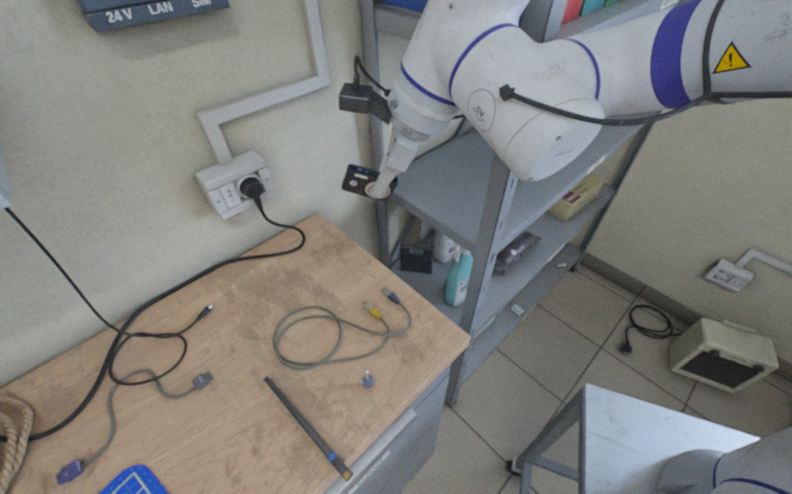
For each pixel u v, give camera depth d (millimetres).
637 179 1426
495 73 343
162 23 456
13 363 543
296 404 511
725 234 1298
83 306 571
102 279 570
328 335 589
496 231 667
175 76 496
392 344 576
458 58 369
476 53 355
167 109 510
